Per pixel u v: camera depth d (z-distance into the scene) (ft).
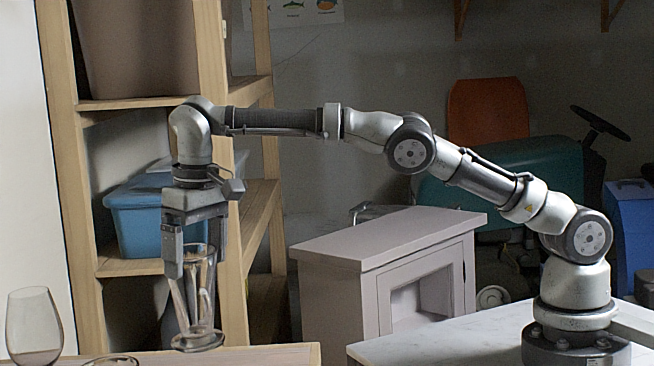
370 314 6.955
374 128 3.637
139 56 6.614
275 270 10.813
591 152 12.681
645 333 3.734
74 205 6.452
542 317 4.008
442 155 3.715
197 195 3.674
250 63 15.959
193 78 6.662
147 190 6.971
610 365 3.877
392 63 15.951
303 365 4.553
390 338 4.612
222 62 6.240
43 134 6.220
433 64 15.953
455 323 4.788
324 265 7.096
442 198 12.664
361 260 6.646
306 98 16.085
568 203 3.880
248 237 7.427
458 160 3.737
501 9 15.751
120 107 6.308
